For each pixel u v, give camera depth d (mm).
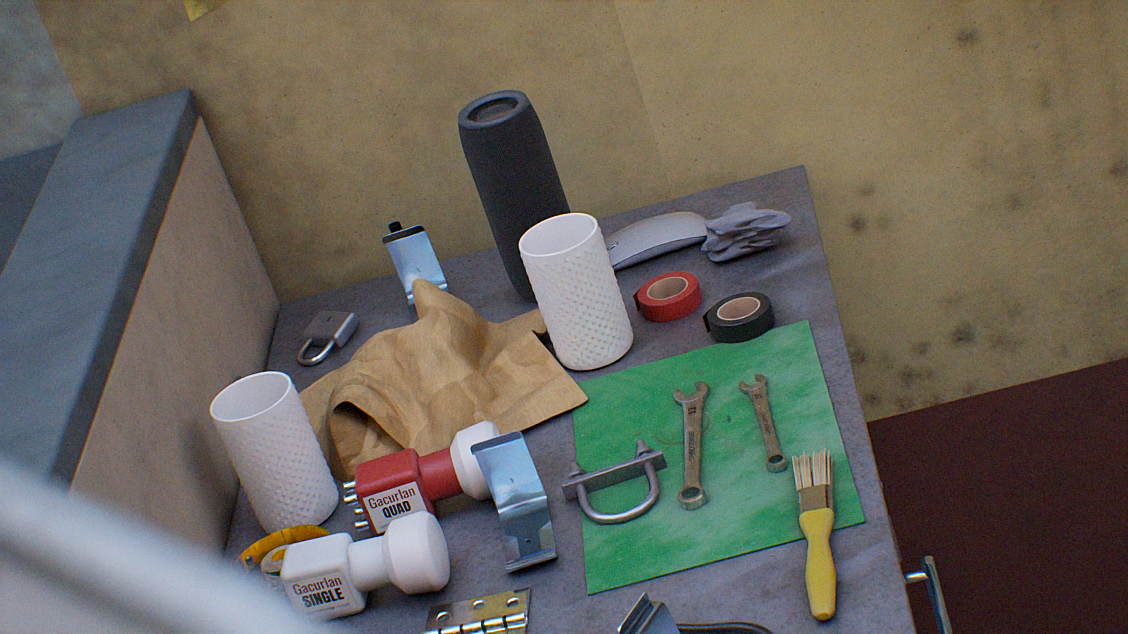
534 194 1904
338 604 1615
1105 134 2059
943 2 1990
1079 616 2348
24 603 218
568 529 1640
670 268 1949
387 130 2050
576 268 1782
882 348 2176
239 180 2076
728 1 1988
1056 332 2168
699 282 1911
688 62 2018
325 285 2134
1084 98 2040
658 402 1755
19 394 1565
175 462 1711
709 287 1898
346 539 1621
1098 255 2125
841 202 2093
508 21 1996
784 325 1805
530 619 1556
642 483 1661
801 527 1540
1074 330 2167
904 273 2133
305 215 2095
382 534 1698
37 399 1549
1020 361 2185
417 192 2084
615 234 2001
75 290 1695
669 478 1656
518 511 1674
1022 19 1999
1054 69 2025
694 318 1859
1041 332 2168
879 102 2040
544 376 1841
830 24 2000
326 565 1600
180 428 1744
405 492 1681
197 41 2003
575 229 1835
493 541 1656
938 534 2291
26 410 1539
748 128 2053
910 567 2313
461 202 2089
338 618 1628
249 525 1781
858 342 2172
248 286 2046
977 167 2075
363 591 1618
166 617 194
